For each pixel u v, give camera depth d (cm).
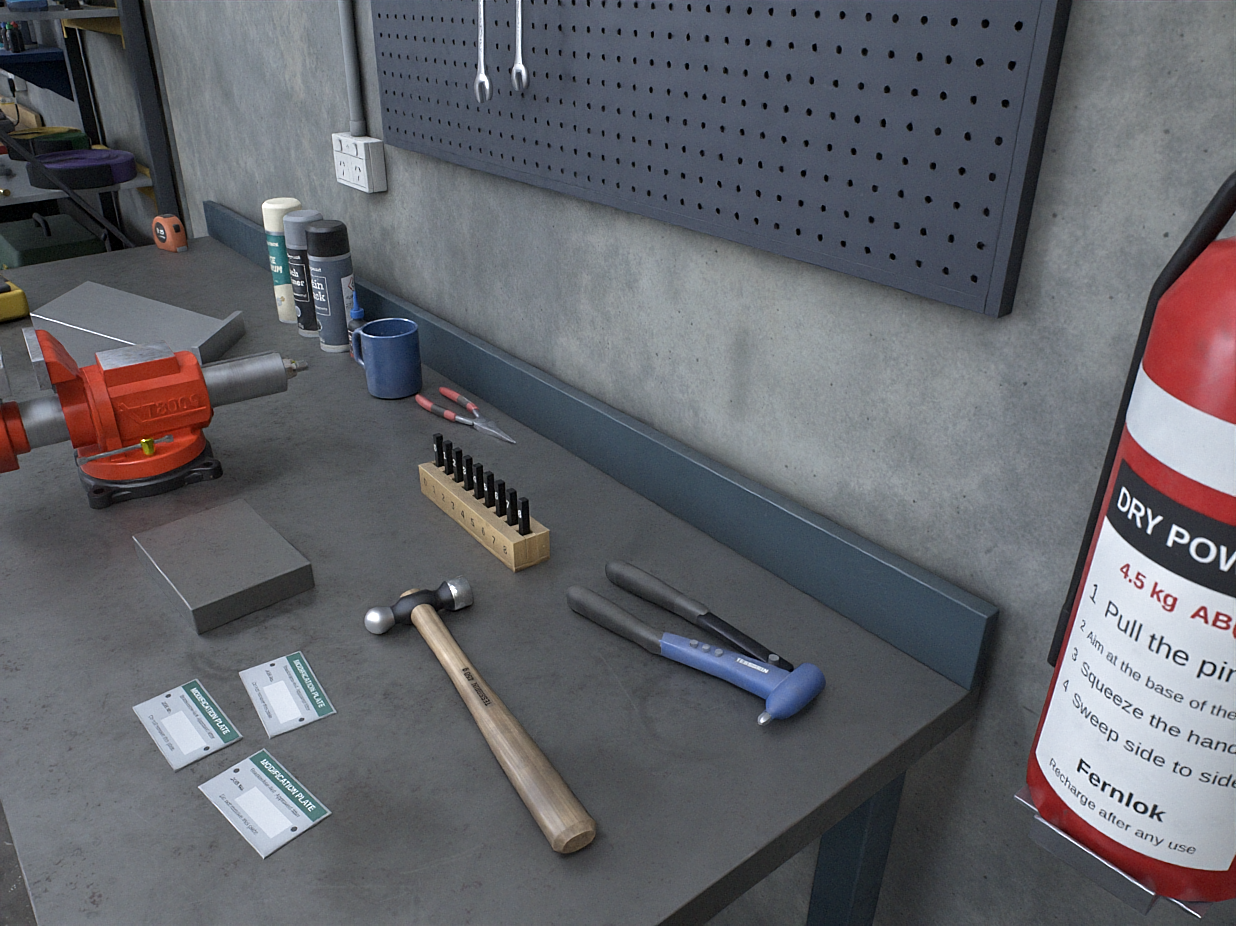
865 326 82.3
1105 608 54.3
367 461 118.2
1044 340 69.6
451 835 67.3
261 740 75.4
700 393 102.2
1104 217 63.5
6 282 167.5
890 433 83.5
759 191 87.2
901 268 75.3
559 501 109.6
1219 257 46.8
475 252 130.9
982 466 77.0
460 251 134.1
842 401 86.8
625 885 63.6
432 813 69.0
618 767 73.2
